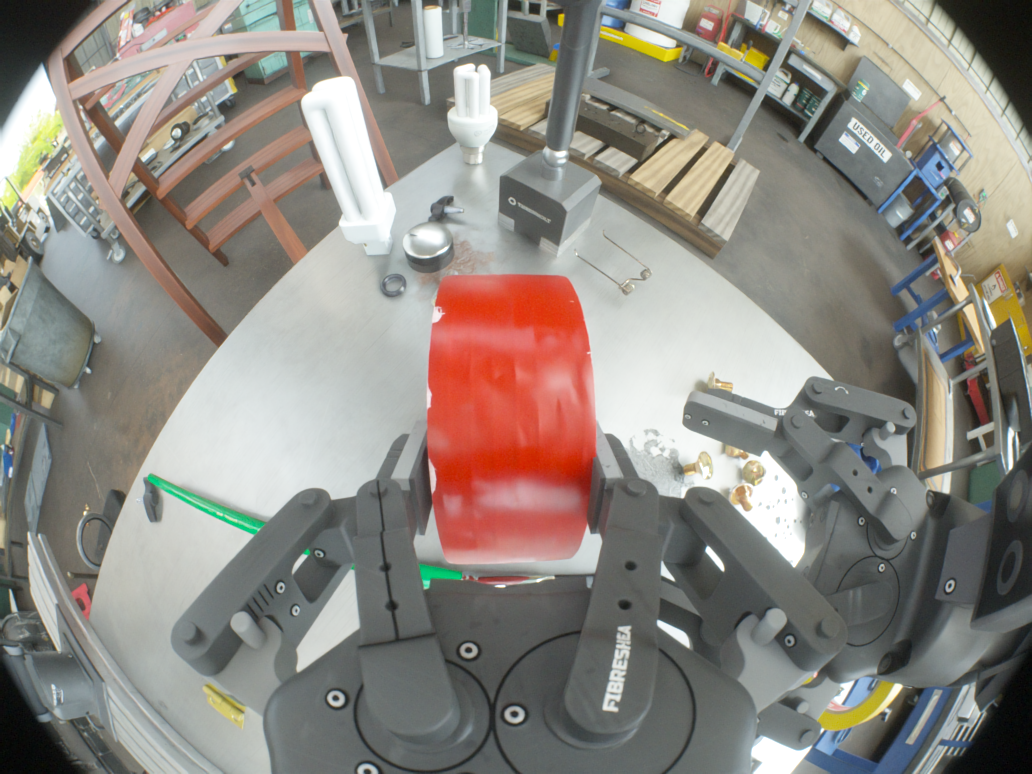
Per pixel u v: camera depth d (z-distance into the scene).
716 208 1.324
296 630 0.063
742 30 1.697
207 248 1.037
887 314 1.465
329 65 2.031
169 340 1.133
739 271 1.386
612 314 0.261
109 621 0.136
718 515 0.077
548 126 0.189
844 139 1.676
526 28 1.736
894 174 1.462
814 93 1.804
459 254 0.271
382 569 0.060
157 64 0.169
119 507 0.545
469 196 0.293
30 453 0.771
